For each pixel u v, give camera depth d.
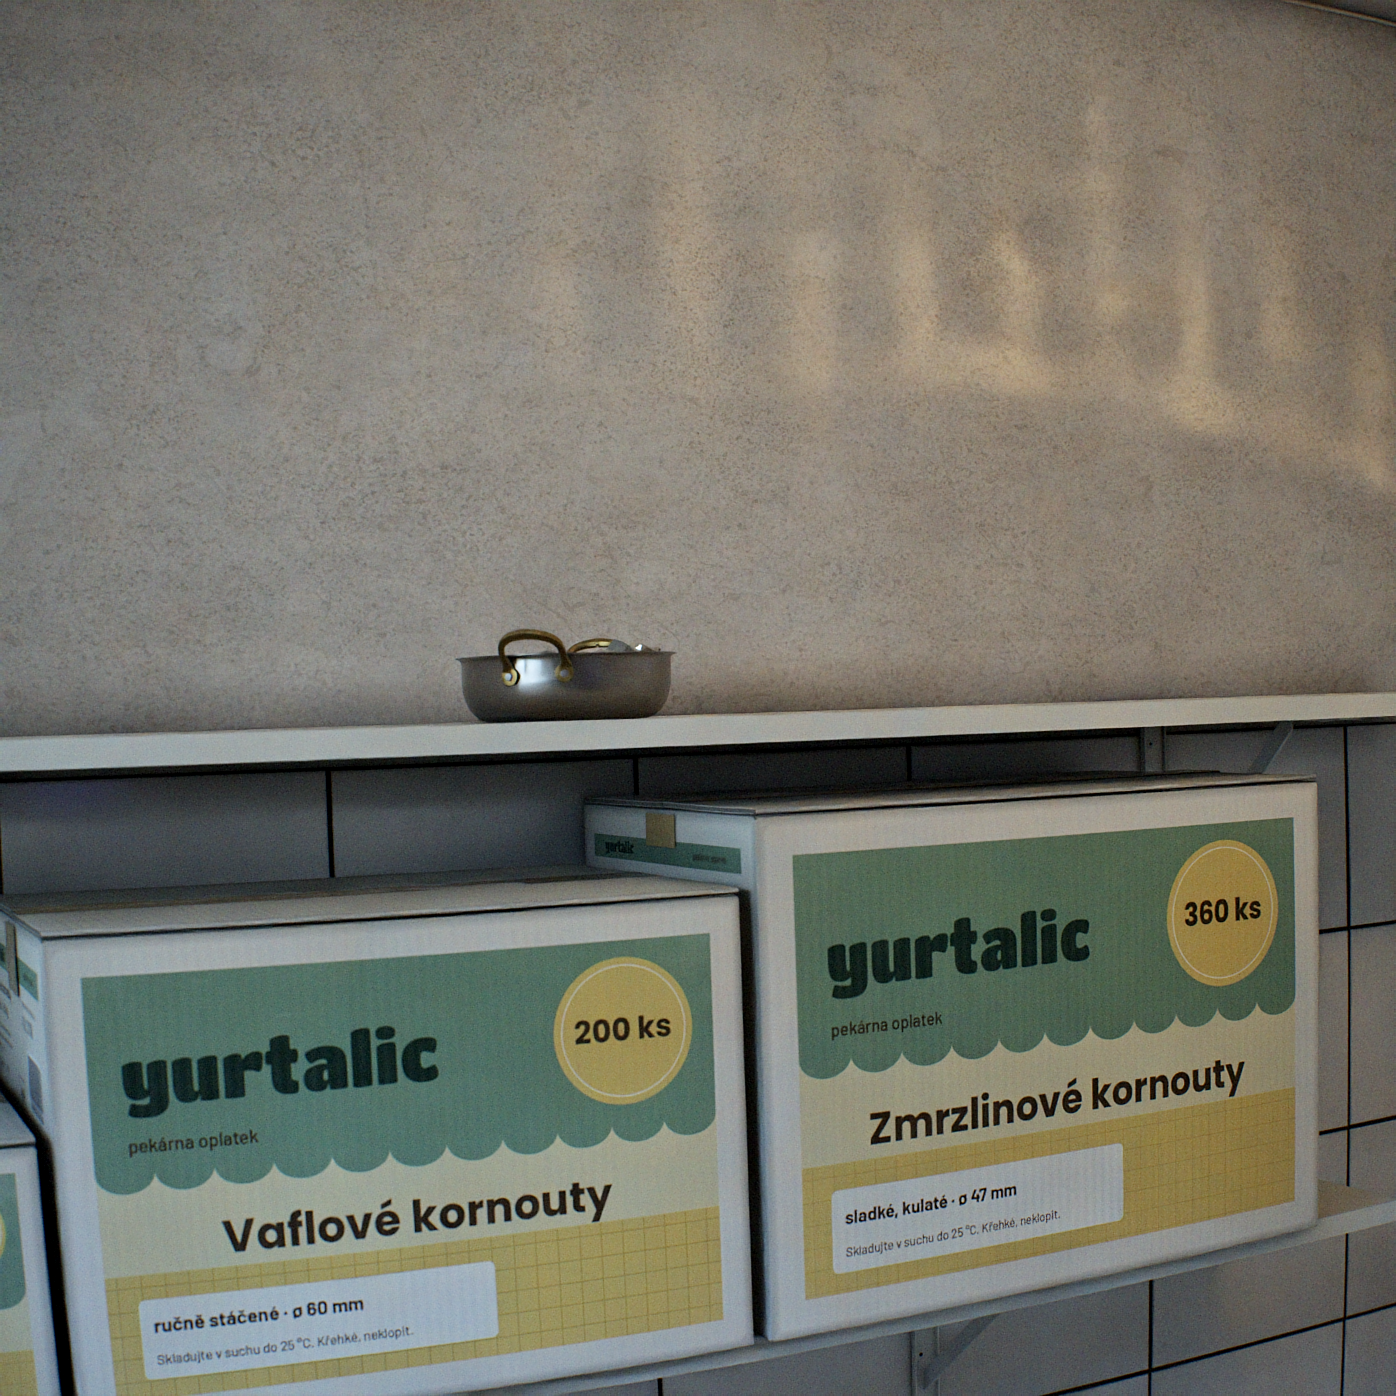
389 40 1.570
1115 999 1.498
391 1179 1.246
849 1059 1.394
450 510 1.592
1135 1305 1.878
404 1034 1.253
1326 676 1.999
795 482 1.730
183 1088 1.188
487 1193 1.274
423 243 1.583
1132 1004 1.505
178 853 1.484
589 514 1.645
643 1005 1.325
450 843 1.582
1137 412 1.896
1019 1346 1.817
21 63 1.435
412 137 1.579
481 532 1.603
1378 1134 2.021
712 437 1.696
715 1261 1.345
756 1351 1.382
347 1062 1.236
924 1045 1.421
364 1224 1.238
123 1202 1.169
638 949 1.324
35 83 1.440
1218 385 1.942
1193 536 1.924
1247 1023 1.557
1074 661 1.858
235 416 1.514
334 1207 1.230
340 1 1.551
